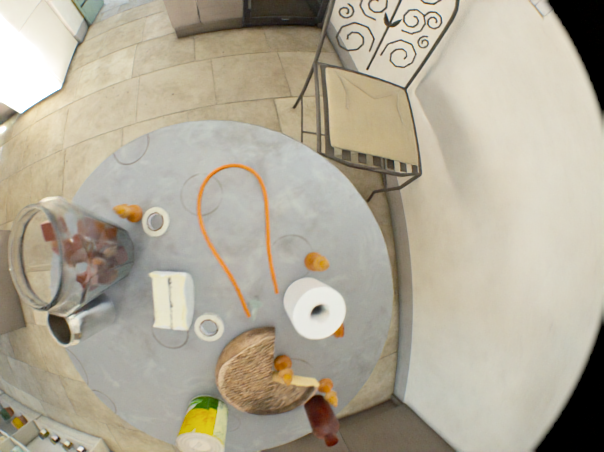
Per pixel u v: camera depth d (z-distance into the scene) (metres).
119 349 0.320
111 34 1.258
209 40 1.222
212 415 0.261
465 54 0.356
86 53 1.241
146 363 0.319
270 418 0.307
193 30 1.184
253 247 0.341
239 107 1.160
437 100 0.582
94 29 1.280
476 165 0.480
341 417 0.969
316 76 0.685
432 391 0.634
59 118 1.171
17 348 0.979
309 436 0.875
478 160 0.466
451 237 0.653
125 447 0.915
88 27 1.280
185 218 0.345
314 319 0.273
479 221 0.499
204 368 0.319
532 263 0.261
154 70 1.197
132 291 0.333
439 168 0.676
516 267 0.327
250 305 0.329
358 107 0.641
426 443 0.447
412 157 0.629
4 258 0.960
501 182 0.380
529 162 0.254
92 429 0.923
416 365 0.818
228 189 0.350
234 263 0.338
